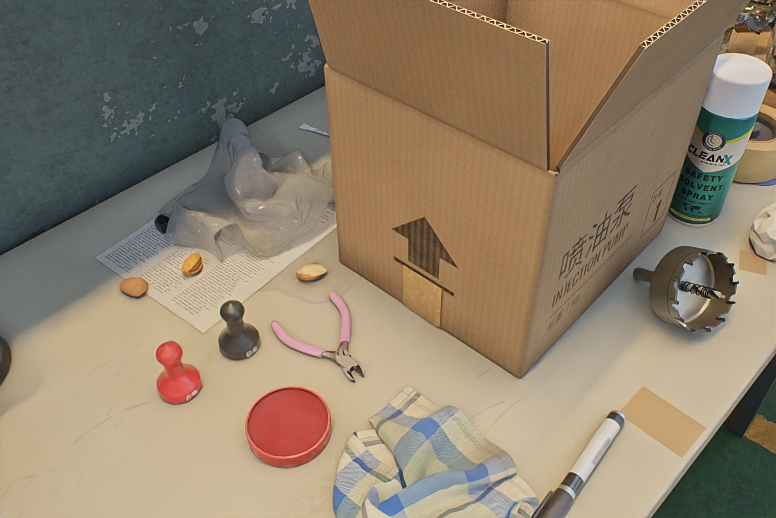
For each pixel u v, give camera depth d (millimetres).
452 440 653
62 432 669
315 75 1080
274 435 649
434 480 605
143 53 859
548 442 656
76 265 823
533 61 467
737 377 704
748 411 1541
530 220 579
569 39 796
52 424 676
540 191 555
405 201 676
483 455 639
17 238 856
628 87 500
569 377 706
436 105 577
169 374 676
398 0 516
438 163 617
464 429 659
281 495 623
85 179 884
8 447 659
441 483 608
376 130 651
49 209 868
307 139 990
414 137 621
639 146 647
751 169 894
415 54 548
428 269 709
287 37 1006
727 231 850
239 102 1000
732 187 907
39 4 747
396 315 765
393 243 726
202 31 903
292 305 777
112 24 814
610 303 773
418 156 630
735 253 824
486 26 473
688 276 737
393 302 778
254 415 665
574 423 670
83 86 825
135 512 614
